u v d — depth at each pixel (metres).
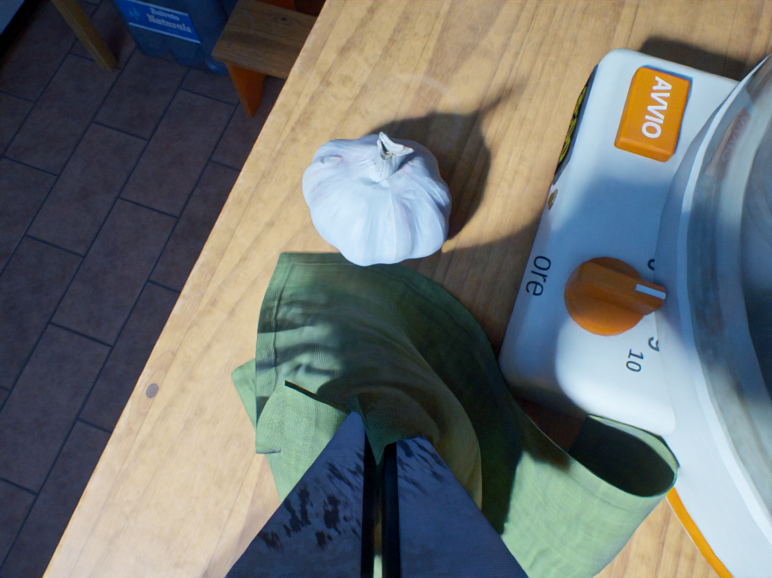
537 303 0.188
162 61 1.333
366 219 0.205
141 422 0.224
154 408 0.226
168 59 1.335
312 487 0.087
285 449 0.119
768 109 0.175
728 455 0.154
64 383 1.107
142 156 1.258
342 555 0.075
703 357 0.161
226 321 0.236
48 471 1.060
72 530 0.212
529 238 0.246
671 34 0.278
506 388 0.199
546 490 0.191
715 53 0.275
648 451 0.190
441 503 0.085
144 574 0.208
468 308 0.237
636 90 0.204
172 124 1.281
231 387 0.228
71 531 0.212
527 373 0.182
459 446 0.121
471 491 0.141
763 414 0.147
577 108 0.230
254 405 0.225
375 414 0.104
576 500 0.180
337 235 0.213
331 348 0.164
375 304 0.207
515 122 0.264
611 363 0.180
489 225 0.248
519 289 0.227
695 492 0.176
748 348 0.153
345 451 0.095
